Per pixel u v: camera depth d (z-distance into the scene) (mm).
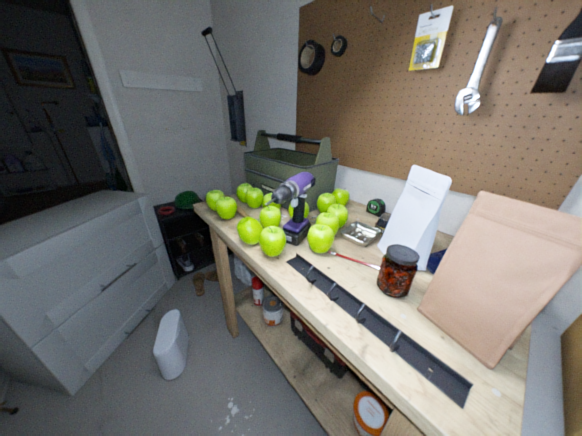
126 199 1247
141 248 1314
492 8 520
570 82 467
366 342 391
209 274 1694
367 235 725
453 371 338
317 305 463
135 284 1302
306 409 977
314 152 1090
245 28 1258
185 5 1376
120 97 1325
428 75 650
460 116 621
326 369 908
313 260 603
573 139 485
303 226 676
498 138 575
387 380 337
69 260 941
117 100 1320
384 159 826
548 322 581
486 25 535
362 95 821
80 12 1103
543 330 559
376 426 679
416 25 638
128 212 1202
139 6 1243
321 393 830
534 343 526
